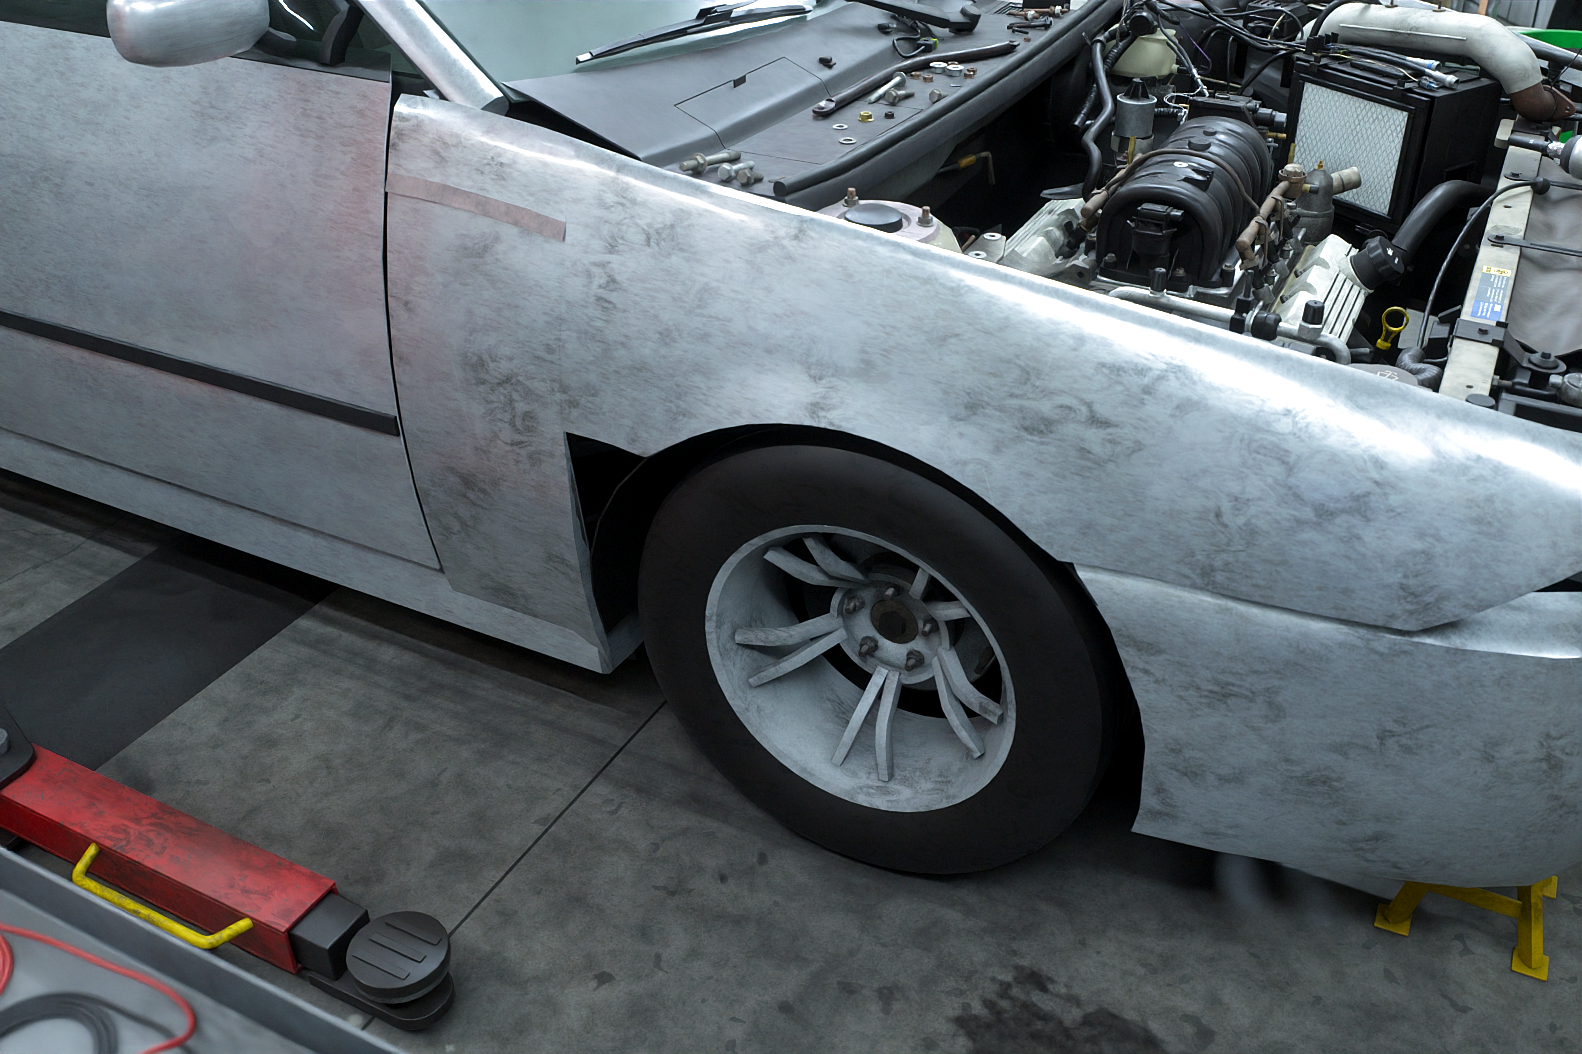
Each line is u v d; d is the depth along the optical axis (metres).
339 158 1.839
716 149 1.897
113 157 2.018
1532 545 1.402
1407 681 1.496
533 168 1.719
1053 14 2.520
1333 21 2.559
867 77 2.196
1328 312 2.081
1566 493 1.393
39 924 0.879
